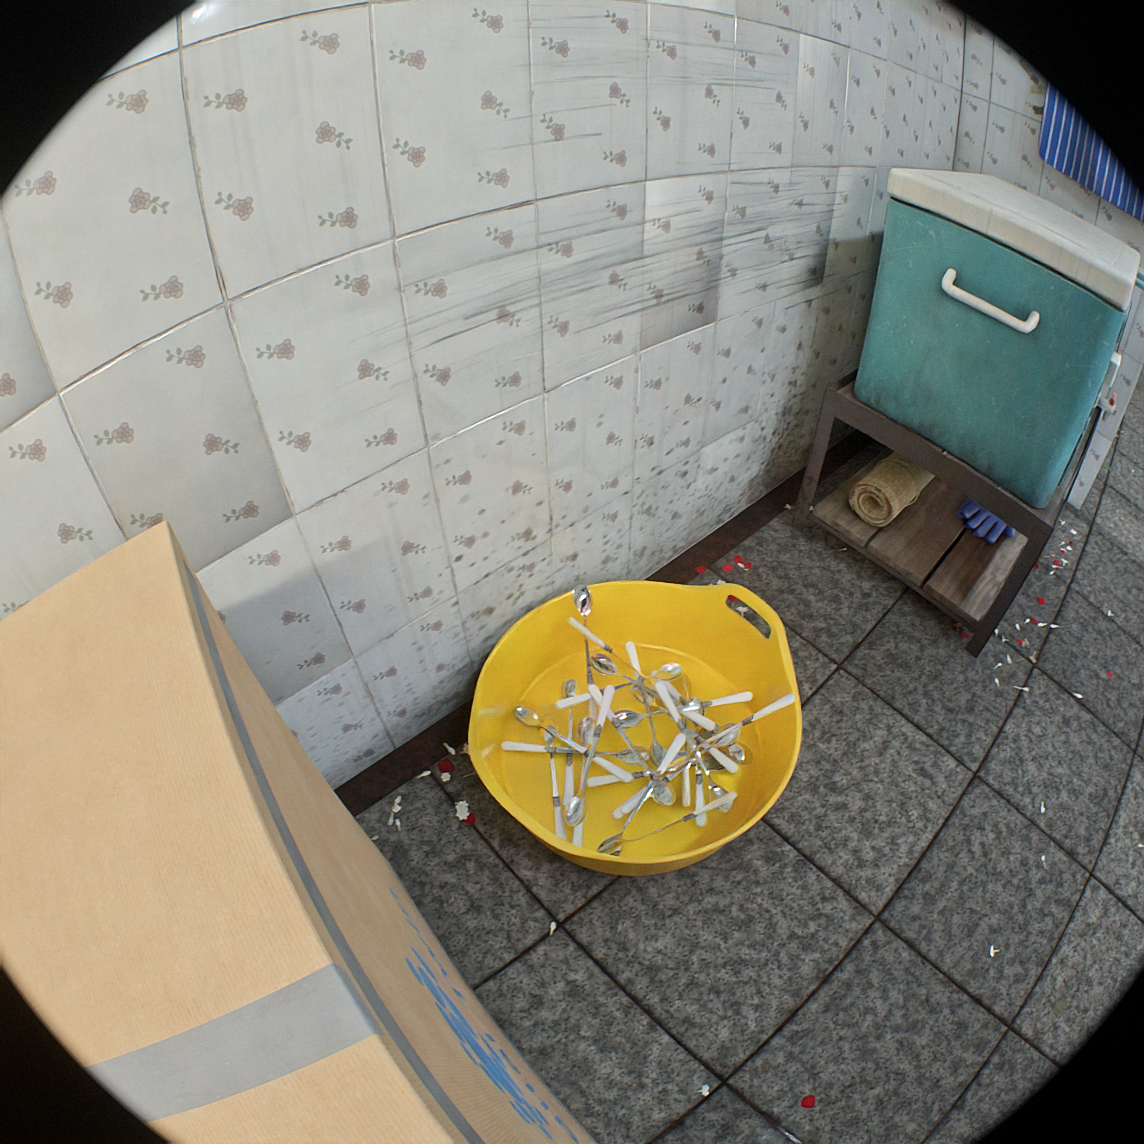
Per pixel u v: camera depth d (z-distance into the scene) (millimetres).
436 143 450
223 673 314
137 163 295
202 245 375
